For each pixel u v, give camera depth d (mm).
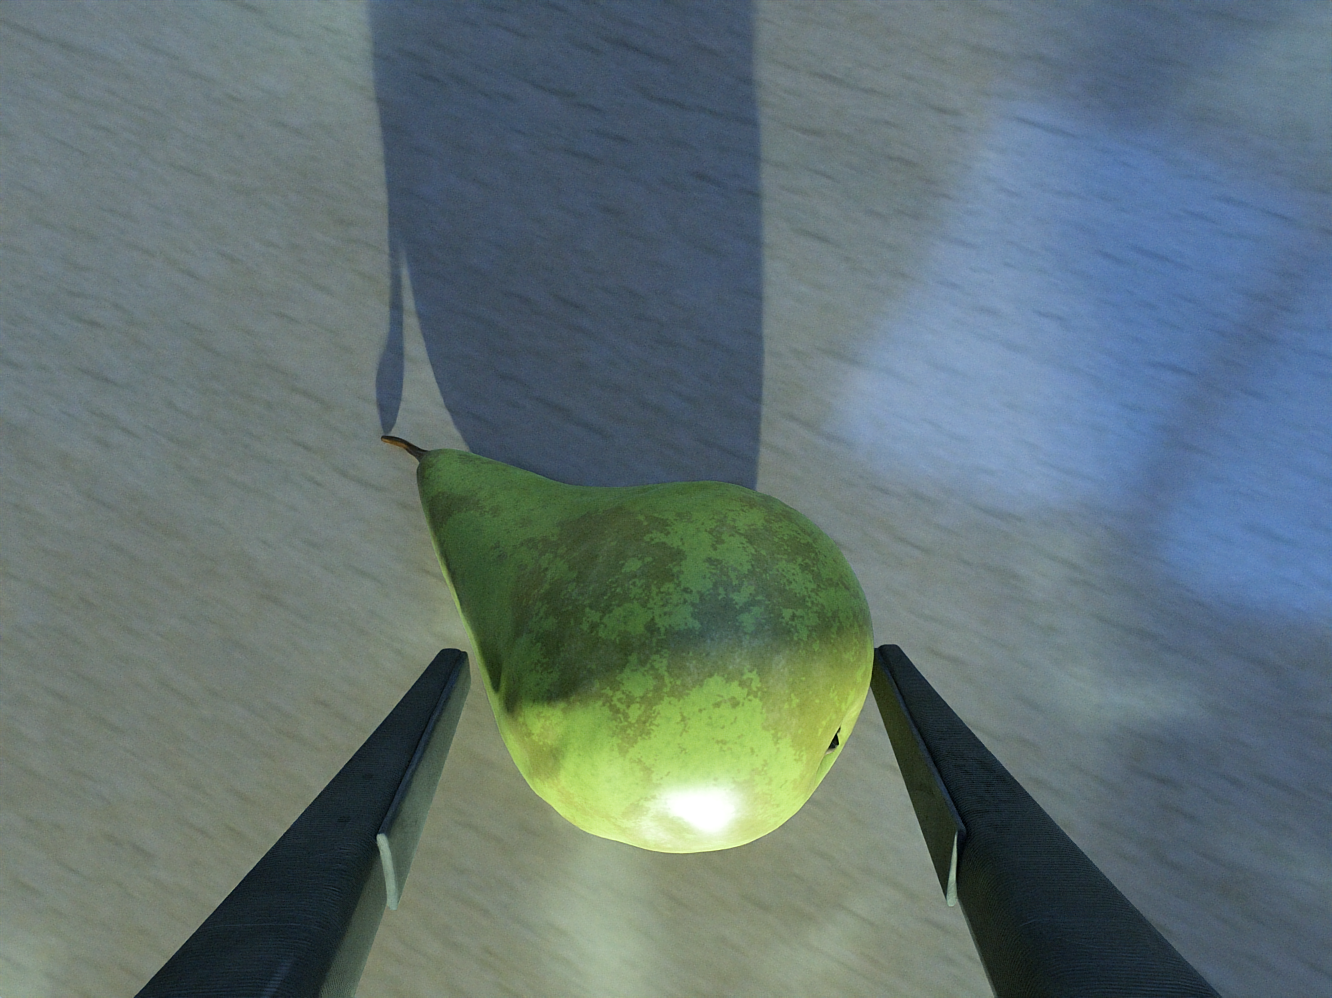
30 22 202
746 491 139
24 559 191
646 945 168
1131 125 171
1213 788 159
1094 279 169
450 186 187
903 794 165
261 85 195
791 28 181
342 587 182
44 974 182
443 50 190
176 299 193
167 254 194
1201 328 166
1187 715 160
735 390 176
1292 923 156
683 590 118
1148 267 168
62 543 191
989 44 176
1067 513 166
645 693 116
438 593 180
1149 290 168
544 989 170
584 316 181
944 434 170
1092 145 172
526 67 188
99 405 193
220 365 190
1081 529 165
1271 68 169
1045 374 169
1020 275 171
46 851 185
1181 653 161
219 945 87
